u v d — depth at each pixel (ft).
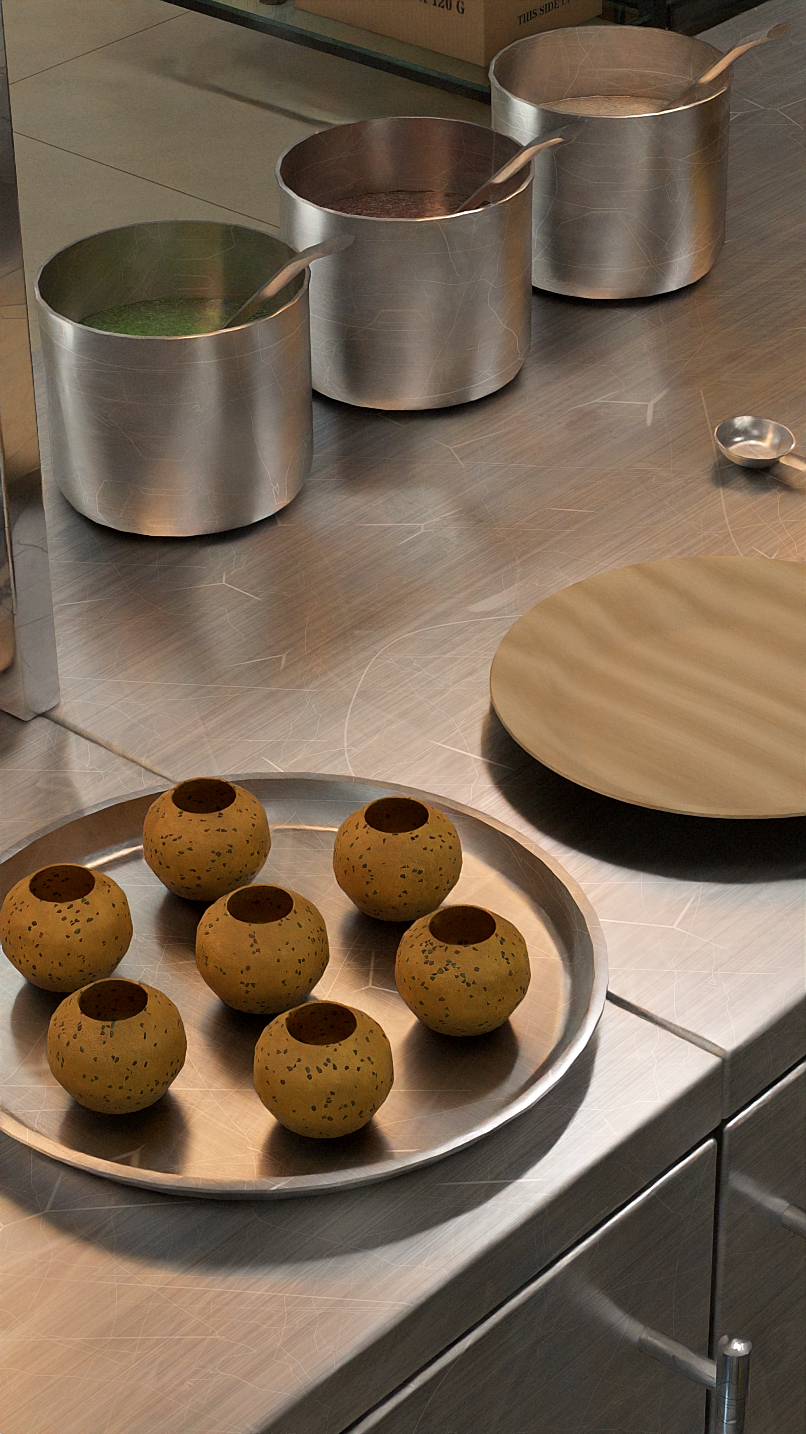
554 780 4.231
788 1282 4.092
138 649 4.511
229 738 4.324
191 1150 3.623
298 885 4.030
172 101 13.748
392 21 13.002
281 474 4.755
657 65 5.507
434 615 4.572
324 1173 3.515
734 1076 3.792
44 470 4.935
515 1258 3.557
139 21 14.506
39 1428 3.291
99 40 14.329
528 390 5.123
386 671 4.454
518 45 5.440
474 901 3.997
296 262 4.489
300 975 3.760
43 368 4.769
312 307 5.014
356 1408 3.416
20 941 3.794
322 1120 3.572
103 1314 3.426
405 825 4.016
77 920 3.784
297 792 4.140
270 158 13.242
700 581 4.545
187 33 14.378
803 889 4.026
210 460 4.671
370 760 4.276
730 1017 3.820
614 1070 3.744
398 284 4.925
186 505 4.701
